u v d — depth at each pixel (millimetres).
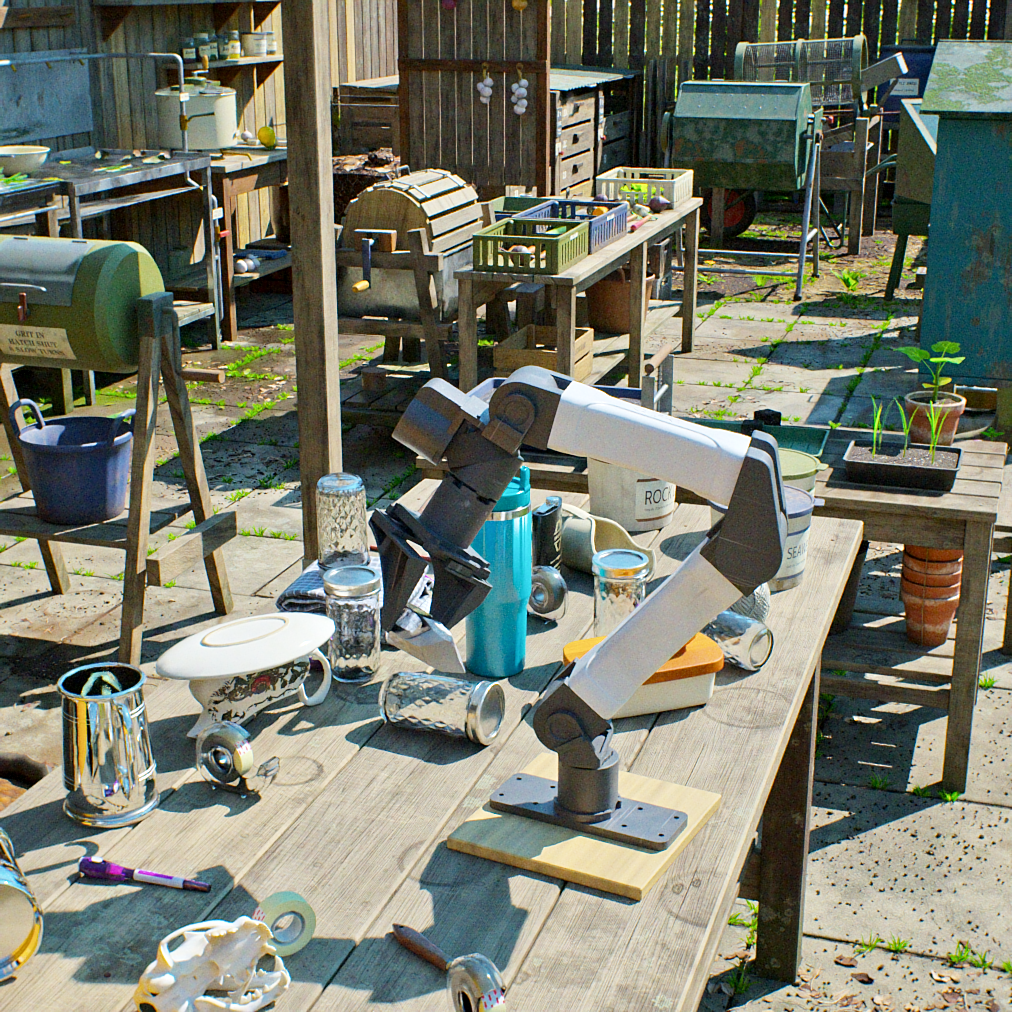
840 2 11796
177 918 1523
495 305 6270
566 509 2405
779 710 1953
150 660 4046
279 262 8172
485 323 7929
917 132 7408
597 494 2584
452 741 1874
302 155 3934
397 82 10025
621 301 6588
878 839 3213
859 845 3191
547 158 8507
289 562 4716
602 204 6131
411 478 5505
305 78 3873
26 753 3564
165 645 4137
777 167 8449
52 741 3620
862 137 9649
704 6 12098
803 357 7240
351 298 5731
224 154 7647
